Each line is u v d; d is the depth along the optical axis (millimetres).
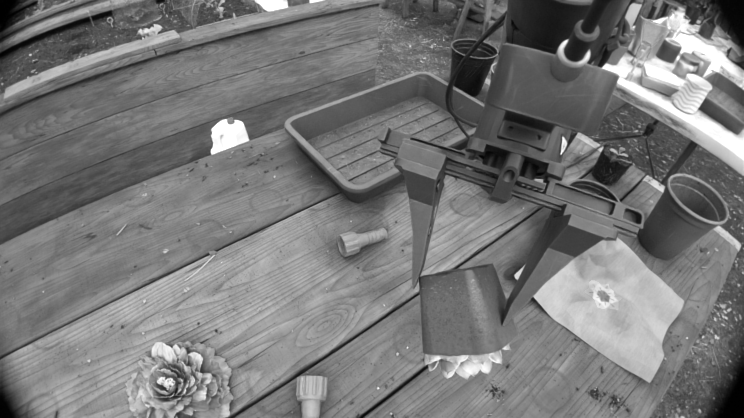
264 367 412
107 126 1465
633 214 205
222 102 1741
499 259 529
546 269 204
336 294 481
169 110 1601
